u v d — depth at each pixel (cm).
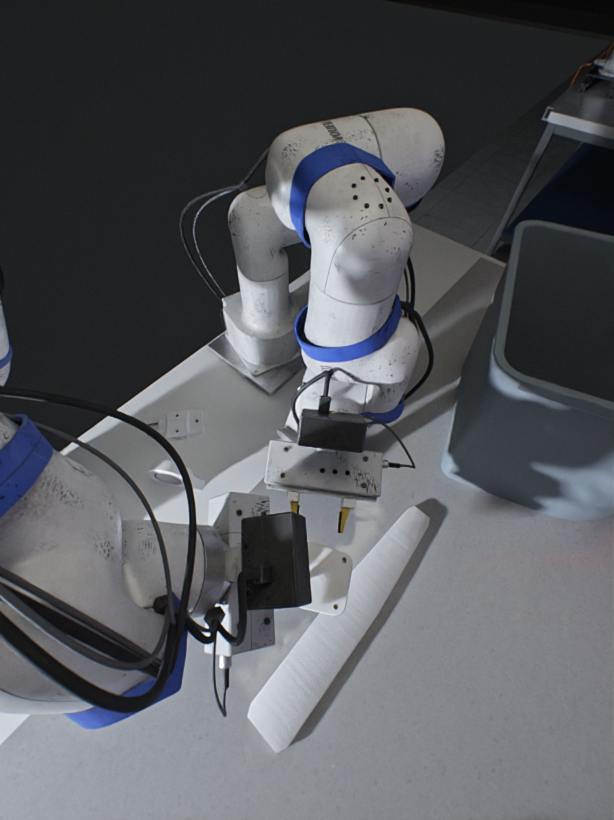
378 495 42.4
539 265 52.9
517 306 58.6
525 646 45.0
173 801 37.4
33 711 17.9
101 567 19.2
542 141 157.6
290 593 26.1
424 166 32.3
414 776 38.6
